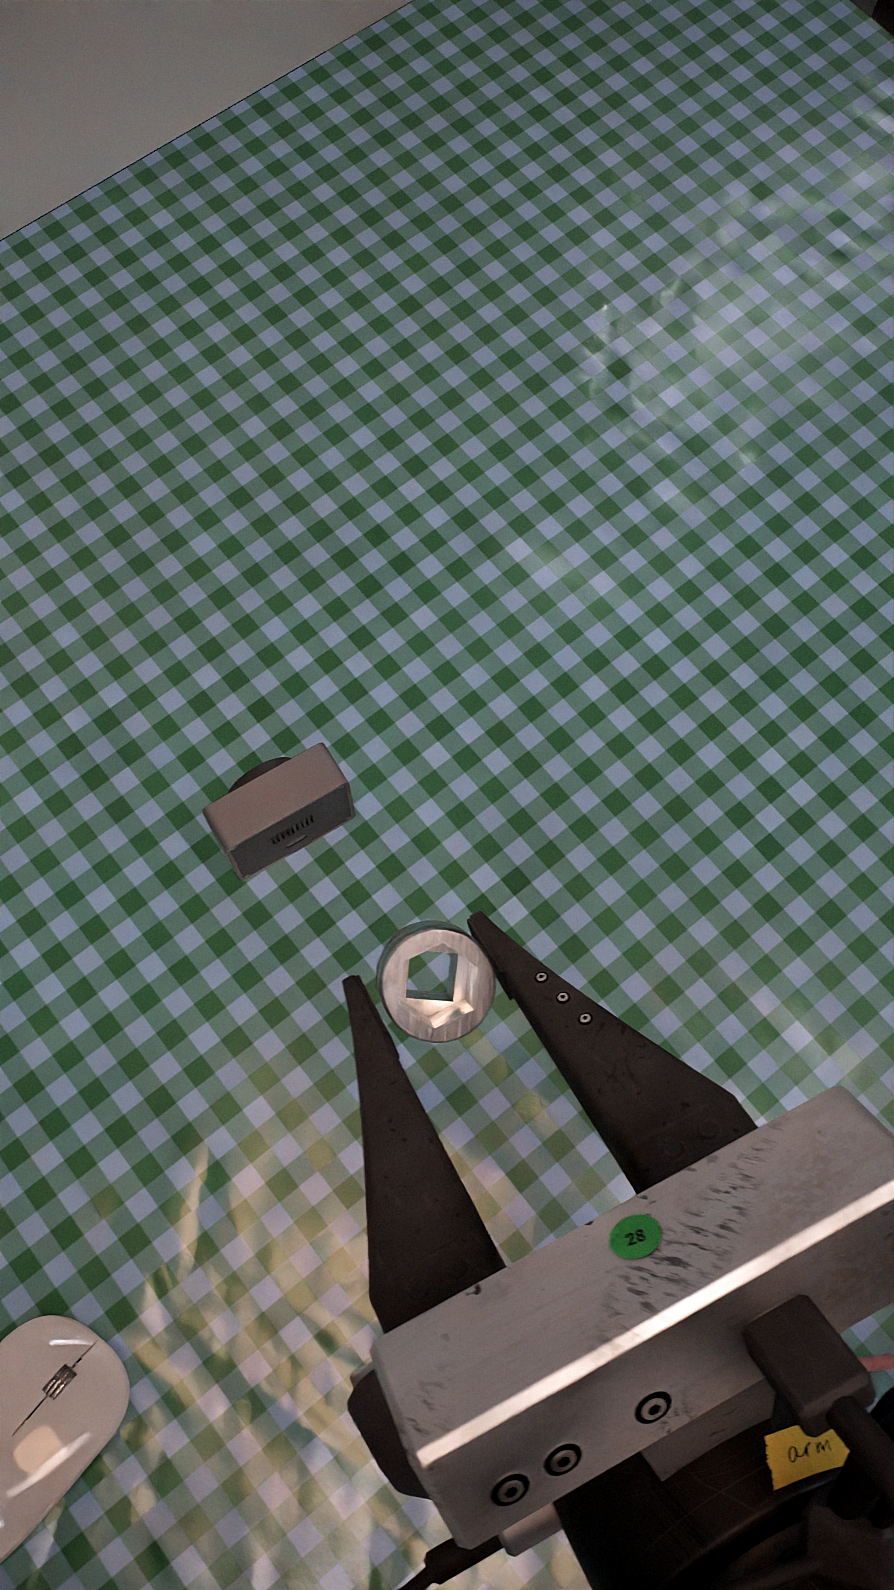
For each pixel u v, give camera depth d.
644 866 0.608
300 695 0.636
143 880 0.604
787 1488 0.227
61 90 0.681
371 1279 0.293
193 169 0.747
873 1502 0.214
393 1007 0.342
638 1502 0.235
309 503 0.673
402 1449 0.262
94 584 0.656
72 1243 0.551
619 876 0.606
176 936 0.596
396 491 0.676
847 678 0.641
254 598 0.654
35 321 0.710
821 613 0.653
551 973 0.343
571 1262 0.213
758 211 0.739
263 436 0.686
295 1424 0.528
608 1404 0.201
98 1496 0.519
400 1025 0.343
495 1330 0.207
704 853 0.610
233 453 0.683
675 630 0.650
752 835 0.614
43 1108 0.569
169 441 0.685
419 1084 0.574
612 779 0.623
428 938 0.343
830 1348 0.196
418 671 0.641
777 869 0.608
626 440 0.687
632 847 0.611
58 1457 0.506
